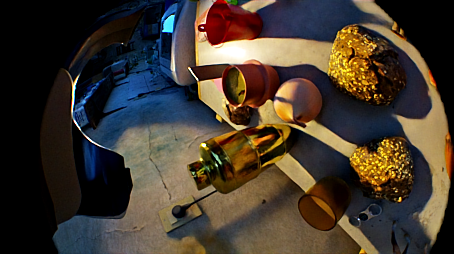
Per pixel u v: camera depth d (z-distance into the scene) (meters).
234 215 0.399
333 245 0.345
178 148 0.568
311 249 0.339
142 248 0.292
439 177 0.065
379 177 0.140
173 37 0.465
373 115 0.150
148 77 1.364
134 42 3.233
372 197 0.171
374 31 0.081
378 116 0.144
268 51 0.244
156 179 0.452
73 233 0.223
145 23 2.682
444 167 0.052
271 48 0.235
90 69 2.421
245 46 0.283
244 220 0.391
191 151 0.563
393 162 0.122
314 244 0.349
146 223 0.343
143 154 0.525
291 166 0.338
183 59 0.542
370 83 0.112
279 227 0.384
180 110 0.797
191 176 0.208
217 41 0.243
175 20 0.404
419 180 0.106
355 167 0.179
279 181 0.500
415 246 0.100
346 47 0.114
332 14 0.112
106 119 0.707
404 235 0.130
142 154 0.525
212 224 0.374
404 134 0.117
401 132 0.120
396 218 0.150
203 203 0.415
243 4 0.211
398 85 0.090
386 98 0.111
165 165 0.499
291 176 0.352
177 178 0.466
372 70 0.100
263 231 0.373
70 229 0.225
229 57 0.346
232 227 0.374
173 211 0.353
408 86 0.084
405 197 0.121
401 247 0.135
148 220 0.351
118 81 1.437
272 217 0.404
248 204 0.428
